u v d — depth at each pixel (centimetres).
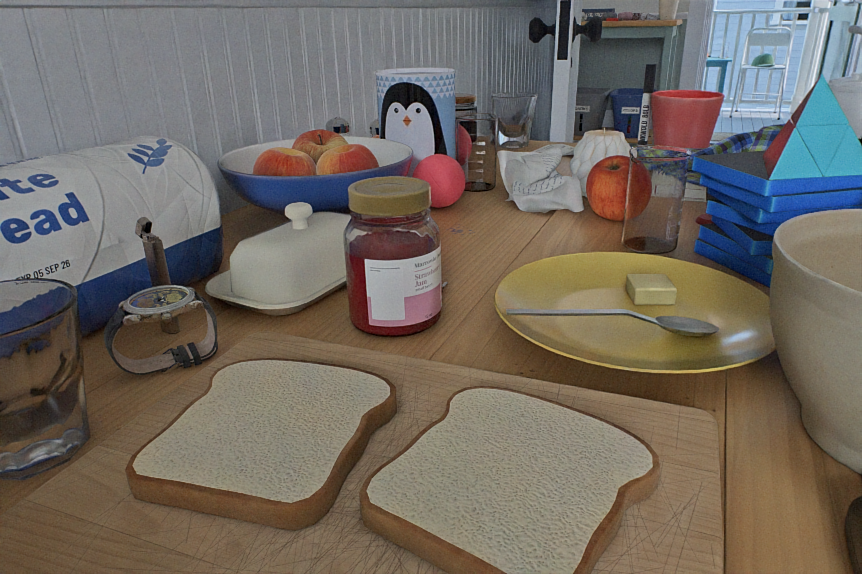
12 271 39.9
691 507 27.5
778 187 50.2
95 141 62.0
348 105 103.7
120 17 62.5
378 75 76.7
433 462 28.6
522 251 62.4
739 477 31.8
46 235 41.7
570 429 30.6
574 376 40.9
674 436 32.0
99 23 60.4
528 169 76.3
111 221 45.8
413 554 25.4
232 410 32.7
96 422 37.3
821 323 28.5
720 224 59.3
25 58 54.4
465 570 23.7
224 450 29.7
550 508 25.8
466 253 62.2
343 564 25.0
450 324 48.1
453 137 80.3
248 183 63.2
